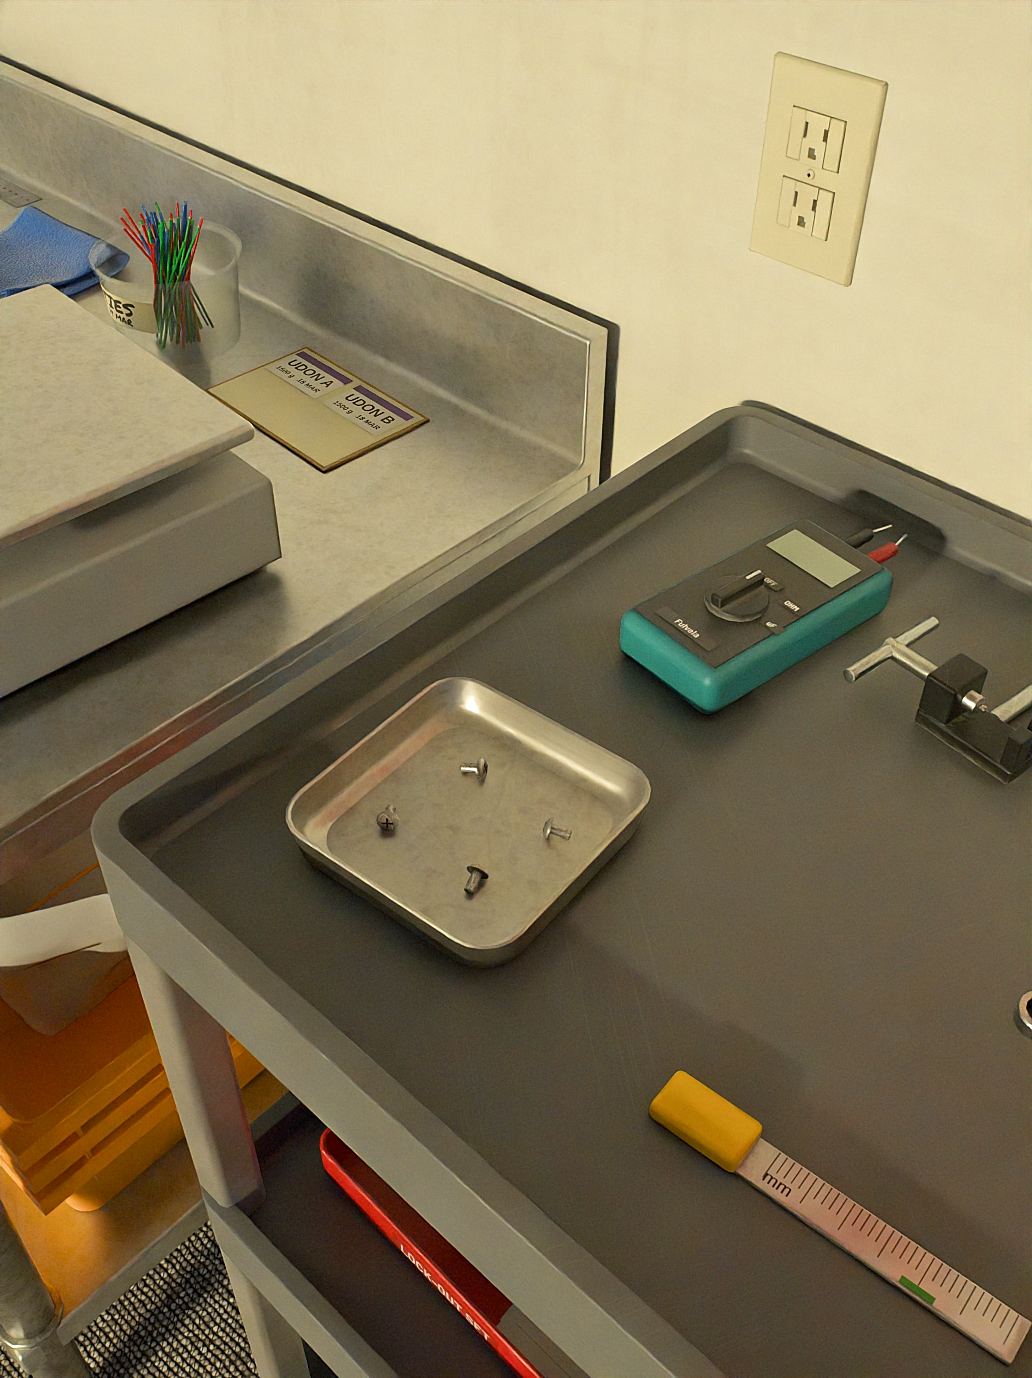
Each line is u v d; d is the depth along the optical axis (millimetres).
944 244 733
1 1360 1264
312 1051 523
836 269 781
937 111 699
